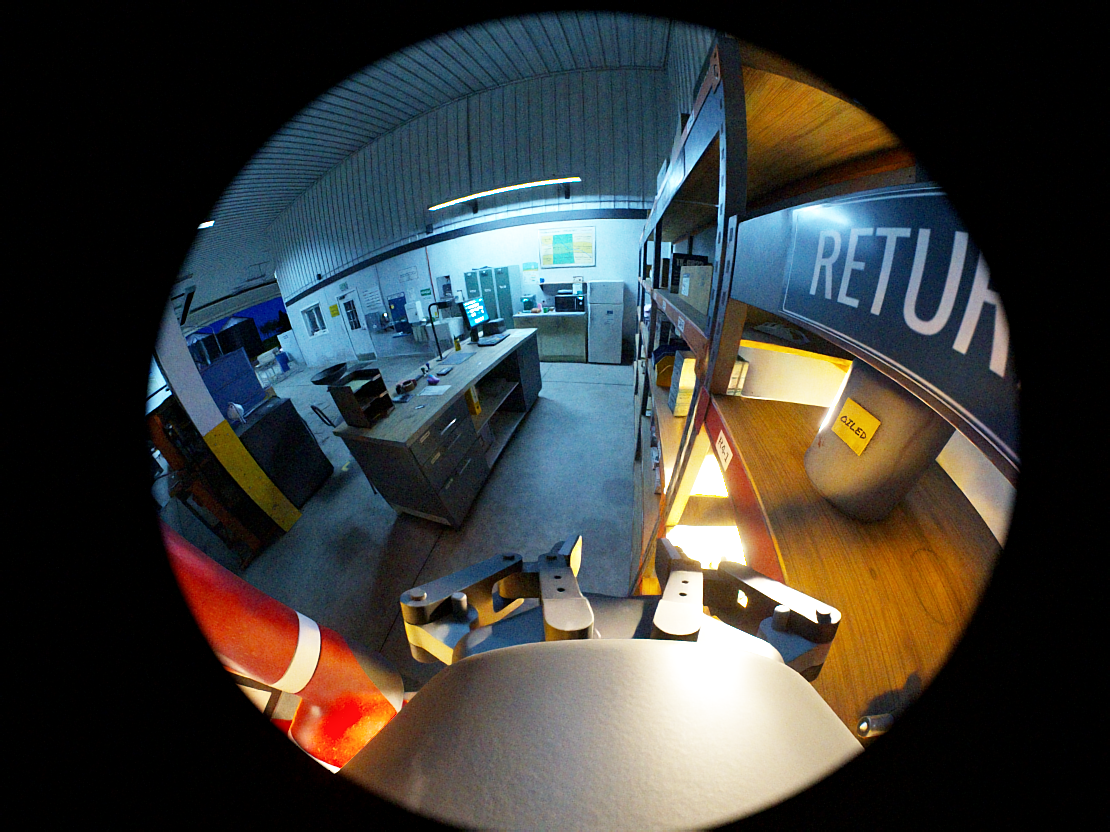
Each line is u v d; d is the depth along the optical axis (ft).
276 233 10.400
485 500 6.487
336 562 4.382
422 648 0.171
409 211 10.927
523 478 7.175
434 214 11.148
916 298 0.172
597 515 6.097
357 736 0.307
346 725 0.314
